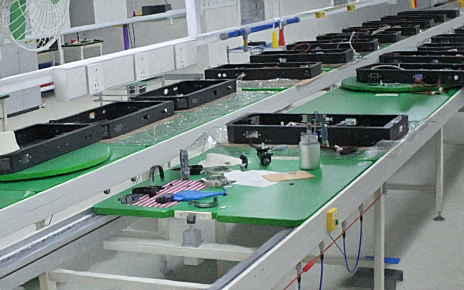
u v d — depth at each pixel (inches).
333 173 163.69
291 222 137.00
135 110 243.42
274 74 301.75
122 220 160.09
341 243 226.05
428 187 235.77
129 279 135.88
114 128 220.42
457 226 229.15
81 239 149.22
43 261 140.44
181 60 130.34
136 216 152.05
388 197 264.36
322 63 337.56
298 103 457.89
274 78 302.07
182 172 172.01
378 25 482.04
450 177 280.22
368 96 250.78
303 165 168.55
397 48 402.34
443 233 224.73
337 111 230.20
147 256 232.04
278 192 153.96
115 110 246.79
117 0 212.35
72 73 107.55
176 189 162.95
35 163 187.96
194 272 216.07
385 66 278.69
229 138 201.92
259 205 146.85
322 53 337.48
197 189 161.45
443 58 285.05
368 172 163.97
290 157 181.31
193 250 145.76
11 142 205.92
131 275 218.54
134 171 200.47
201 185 164.14
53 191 174.61
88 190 185.02
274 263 124.12
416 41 436.96
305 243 134.93
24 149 184.82
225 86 274.37
